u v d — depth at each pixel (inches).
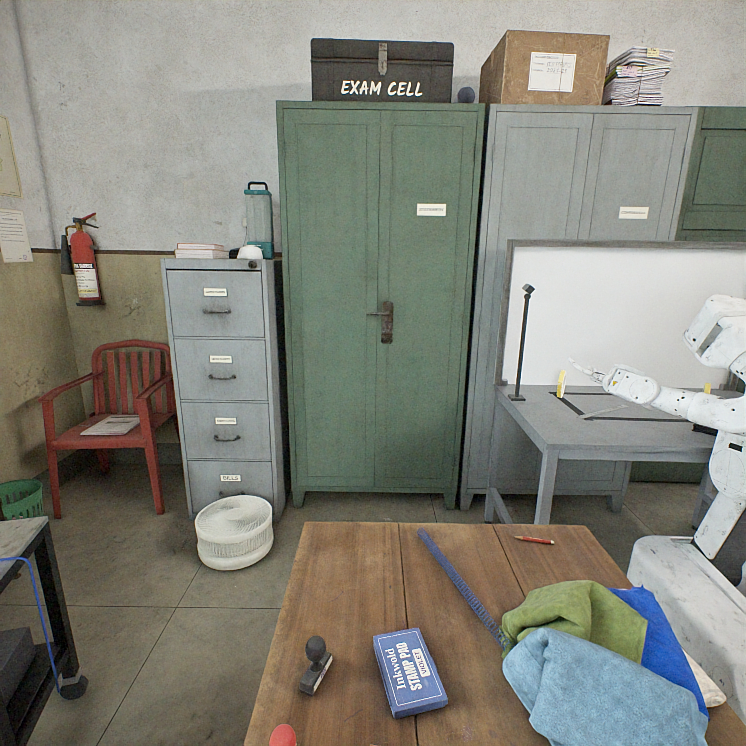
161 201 93.77
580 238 76.47
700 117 83.39
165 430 107.92
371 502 93.90
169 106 88.93
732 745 19.79
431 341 81.44
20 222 86.46
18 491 80.25
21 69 86.21
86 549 77.33
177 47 86.16
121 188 93.10
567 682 20.31
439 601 27.99
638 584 55.50
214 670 54.84
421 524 36.24
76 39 85.84
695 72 87.06
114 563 73.88
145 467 108.22
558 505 93.81
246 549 73.73
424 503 93.81
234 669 55.02
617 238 76.45
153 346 98.98
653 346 77.89
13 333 85.20
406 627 25.97
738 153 85.11
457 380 83.45
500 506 77.59
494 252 77.14
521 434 86.39
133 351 102.60
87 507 90.42
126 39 85.82
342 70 71.74
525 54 71.48
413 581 29.72
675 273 74.45
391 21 84.90
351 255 77.35
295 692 21.93
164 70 87.22
